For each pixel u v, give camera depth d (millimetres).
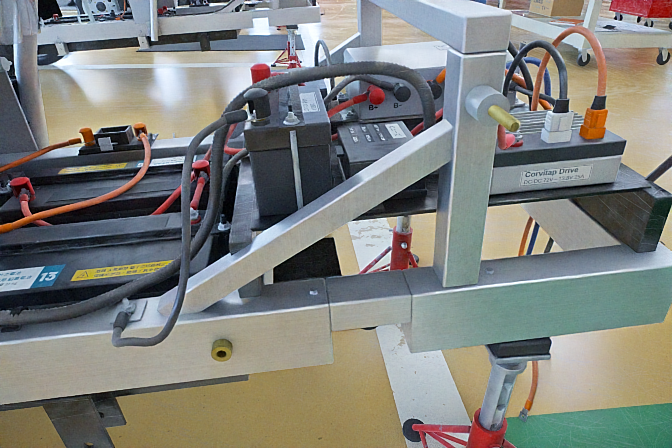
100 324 492
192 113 2461
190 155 427
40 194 789
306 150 481
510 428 858
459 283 508
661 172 535
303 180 497
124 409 887
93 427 551
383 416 879
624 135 2228
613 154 516
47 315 483
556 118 501
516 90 703
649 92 2909
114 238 640
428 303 511
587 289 526
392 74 520
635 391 934
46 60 3368
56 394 521
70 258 614
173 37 2815
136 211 774
